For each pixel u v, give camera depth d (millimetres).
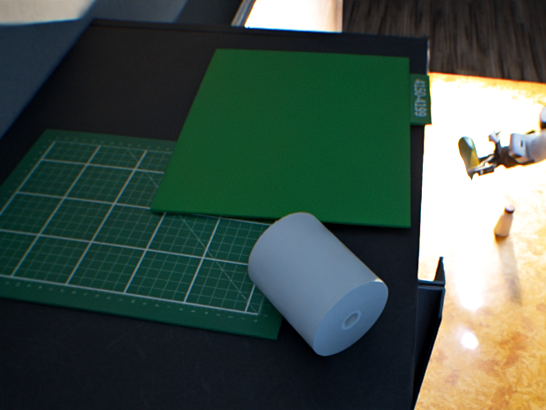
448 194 2074
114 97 580
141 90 587
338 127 541
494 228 1959
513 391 1598
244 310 416
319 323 347
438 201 2052
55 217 471
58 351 397
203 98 569
